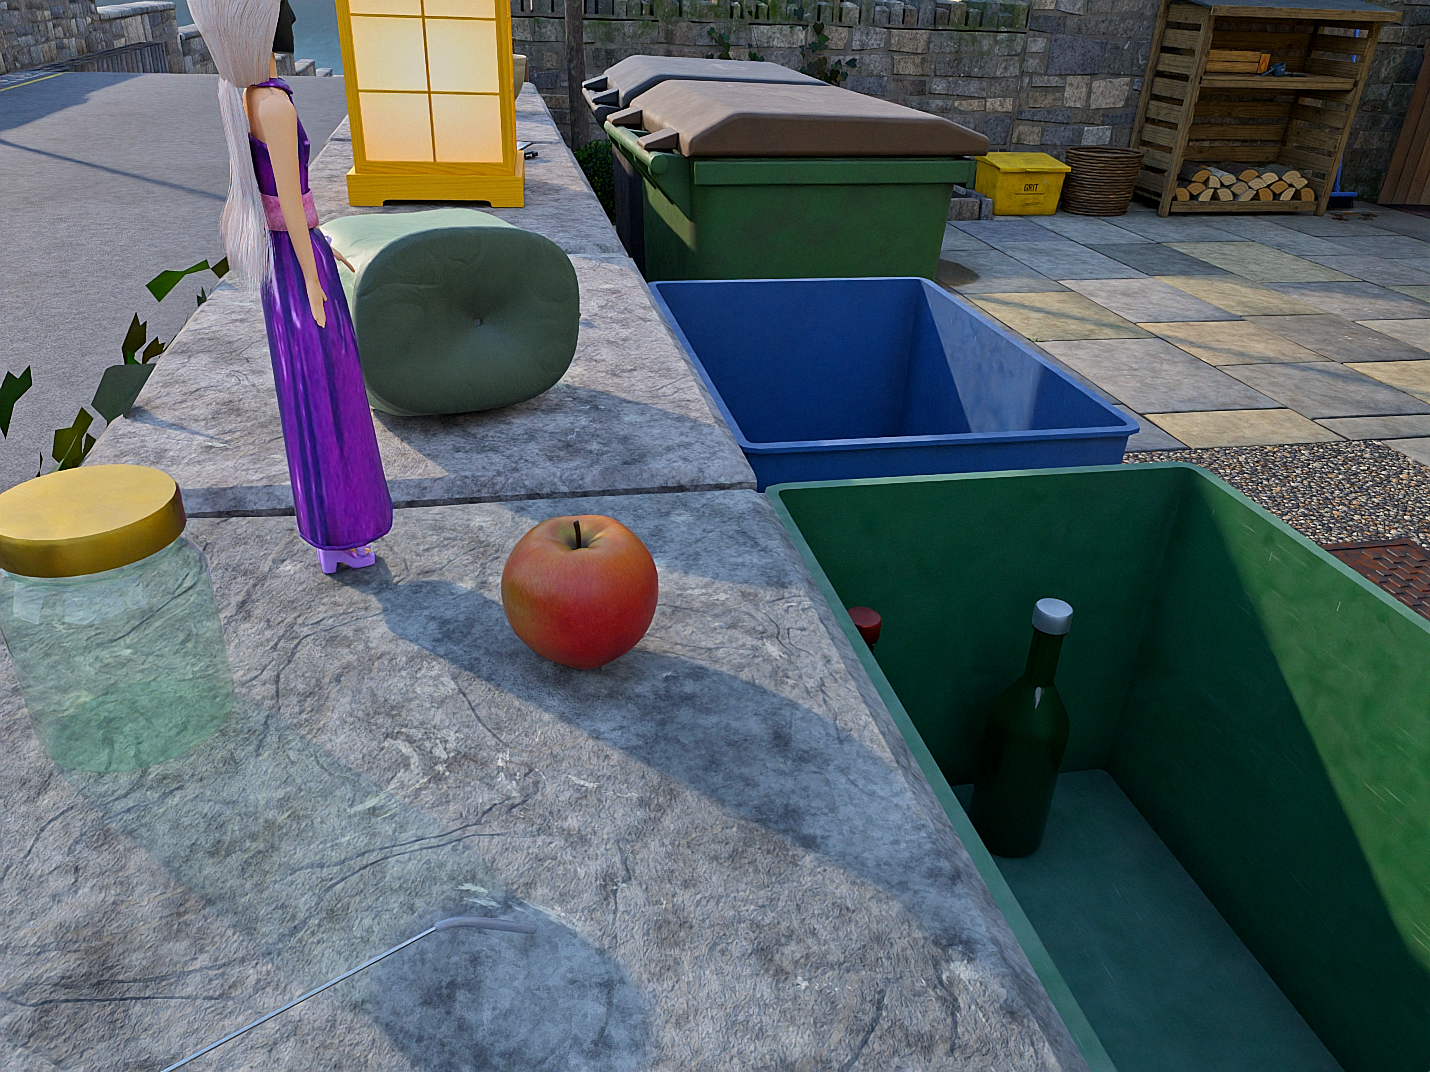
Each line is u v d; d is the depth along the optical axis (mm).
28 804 381
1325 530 2739
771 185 1655
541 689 454
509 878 360
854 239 1736
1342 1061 780
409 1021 310
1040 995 334
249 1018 309
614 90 2179
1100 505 919
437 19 1251
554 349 720
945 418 1403
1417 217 6721
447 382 676
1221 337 4227
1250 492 2931
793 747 427
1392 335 4337
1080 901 913
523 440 691
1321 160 6543
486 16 1257
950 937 346
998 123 6462
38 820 374
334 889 352
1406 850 716
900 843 382
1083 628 979
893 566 904
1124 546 945
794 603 526
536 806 391
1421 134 6661
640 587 440
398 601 515
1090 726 1039
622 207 2423
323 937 335
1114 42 6367
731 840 380
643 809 392
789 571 554
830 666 479
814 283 1435
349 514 497
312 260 448
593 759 415
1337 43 6367
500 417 724
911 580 915
